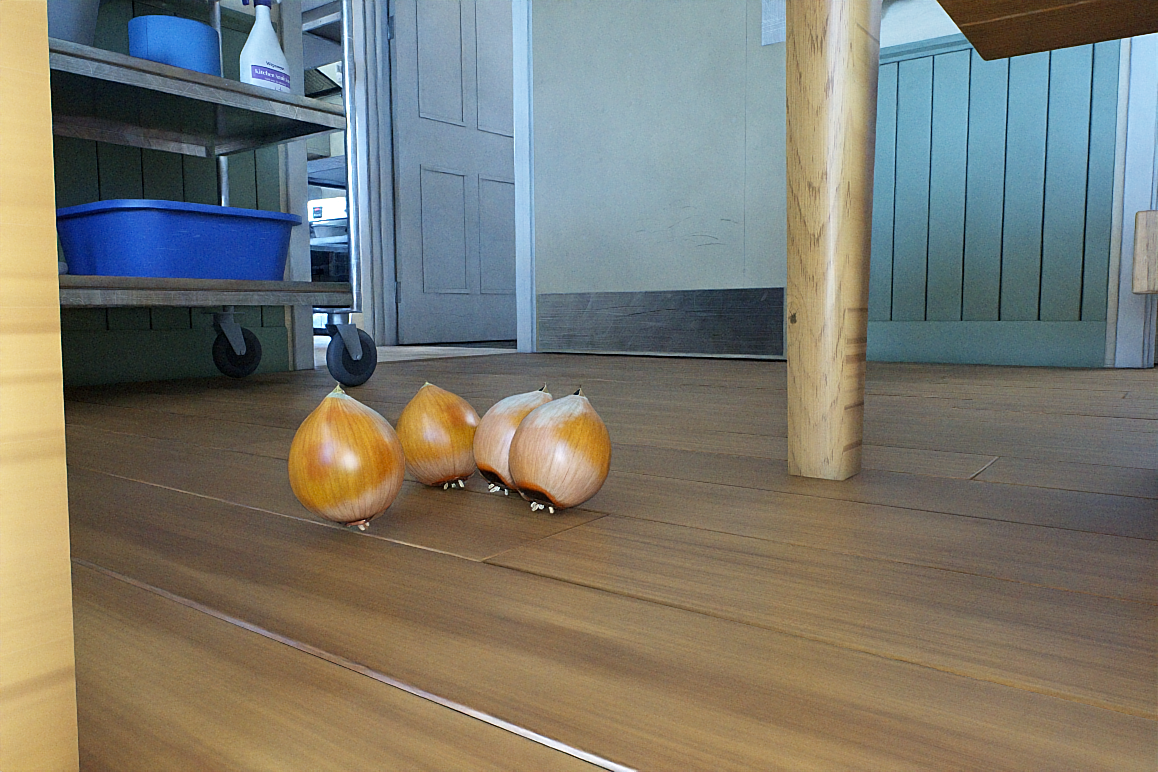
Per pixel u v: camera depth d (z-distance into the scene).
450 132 4.037
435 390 0.737
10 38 0.210
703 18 2.529
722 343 2.572
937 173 2.333
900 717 0.315
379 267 3.815
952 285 2.333
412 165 3.875
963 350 2.322
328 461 0.550
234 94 1.467
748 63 2.447
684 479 0.762
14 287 0.214
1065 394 1.485
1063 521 0.601
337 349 1.693
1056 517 0.613
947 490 0.707
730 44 2.479
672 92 2.618
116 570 0.503
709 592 0.455
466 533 0.582
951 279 2.333
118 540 0.570
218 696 0.339
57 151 1.757
